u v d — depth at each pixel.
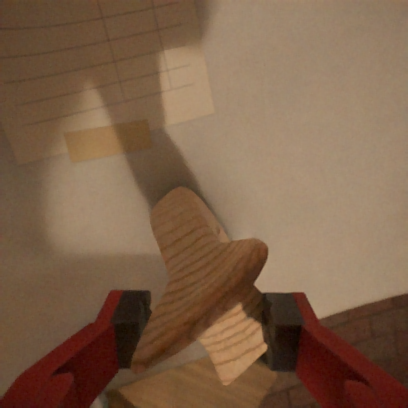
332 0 0.210
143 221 0.216
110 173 0.204
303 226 0.245
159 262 0.226
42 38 0.179
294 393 1.423
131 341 0.087
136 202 0.212
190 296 0.077
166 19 0.190
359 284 0.270
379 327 1.441
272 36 0.207
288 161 0.230
